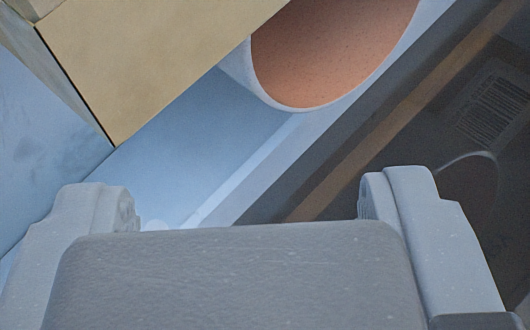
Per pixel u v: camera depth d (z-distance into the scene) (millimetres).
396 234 89
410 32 384
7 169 361
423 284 128
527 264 1385
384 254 86
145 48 220
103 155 389
